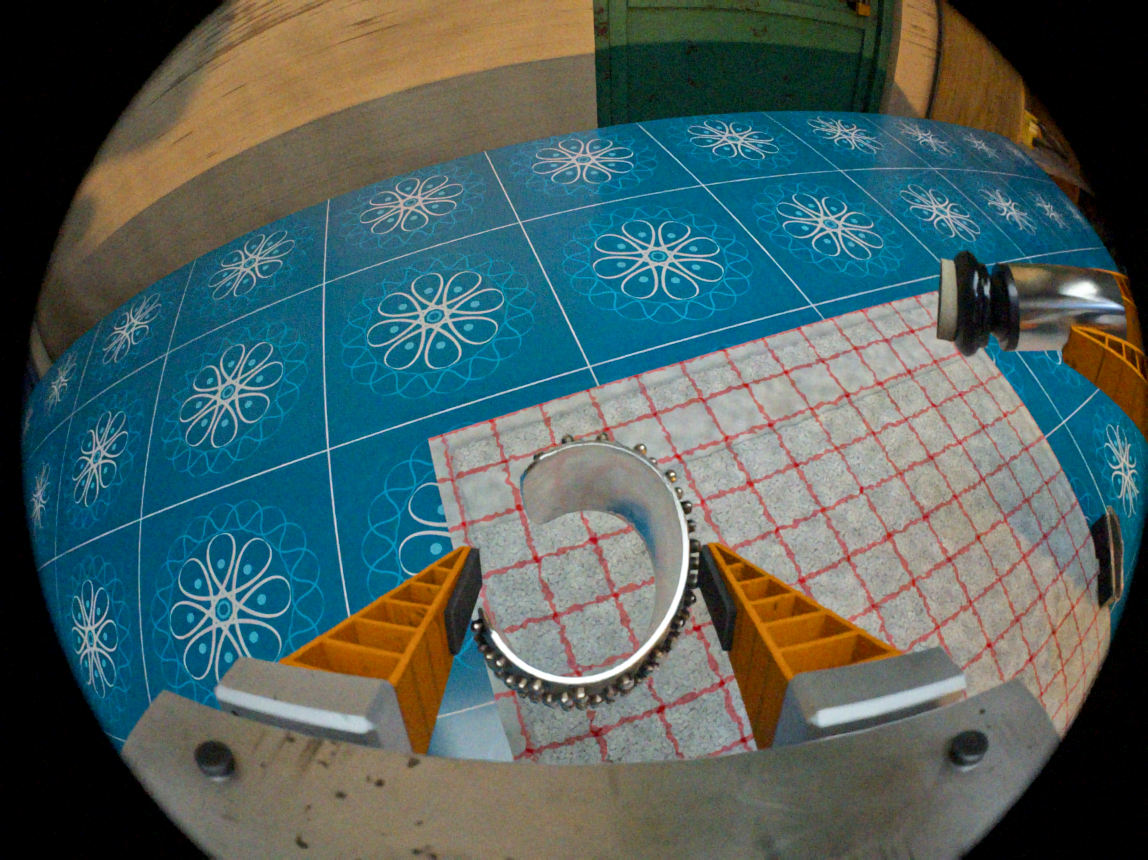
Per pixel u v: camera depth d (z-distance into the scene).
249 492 0.280
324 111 0.730
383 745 0.063
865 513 0.255
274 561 0.256
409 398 0.312
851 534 0.249
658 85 0.950
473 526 0.262
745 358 0.313
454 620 0.106
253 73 0.599
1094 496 0.245
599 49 0.826
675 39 0.863
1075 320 0.091
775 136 0.490
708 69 0.938
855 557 0.242
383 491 0.278
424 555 0.258
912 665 0.067
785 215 0.403
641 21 0.814
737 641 0.103
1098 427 0.277
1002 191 0.471
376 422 0.303
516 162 0.462
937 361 0.309
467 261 0.380
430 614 0.098
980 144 0.557
